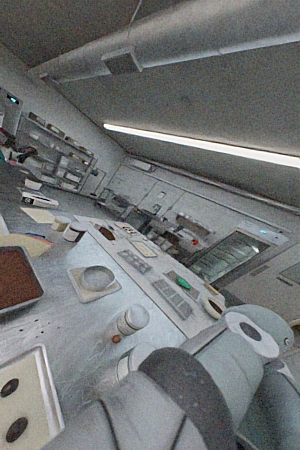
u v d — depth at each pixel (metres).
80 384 0.299
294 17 0.502
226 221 3.033
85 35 1.298
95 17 1.098
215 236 3.143
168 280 0.914
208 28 0.650
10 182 1.145
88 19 1.141
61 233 0.810
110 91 1.949
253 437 0.058
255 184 2.420
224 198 3.085
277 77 0.888
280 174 1.810
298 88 0.888
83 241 0.847
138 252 1.097
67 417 0.254
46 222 0.829
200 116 1.544
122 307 0.538
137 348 0.354
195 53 0.767
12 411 0.232
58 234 0.786
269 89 0.972
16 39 1.894
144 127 2.473
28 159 3.213
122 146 4.538
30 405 0.245
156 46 0.837
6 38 1.991
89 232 1.003
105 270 0.660
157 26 0.773
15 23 1.610
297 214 2.370
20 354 0.289
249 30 0.585
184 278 1.066
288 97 0.961
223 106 1.281
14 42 1.986
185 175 3.532
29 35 1.686
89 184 4.971
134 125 2.600
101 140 4.075
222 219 3.080
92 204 4.771
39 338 0.336
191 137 2.028
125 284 0.670
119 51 0.994
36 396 0.257
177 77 1.235
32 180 1.198
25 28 1.606
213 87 1.158
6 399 0.239
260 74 0.917
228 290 2.828
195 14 0.650
